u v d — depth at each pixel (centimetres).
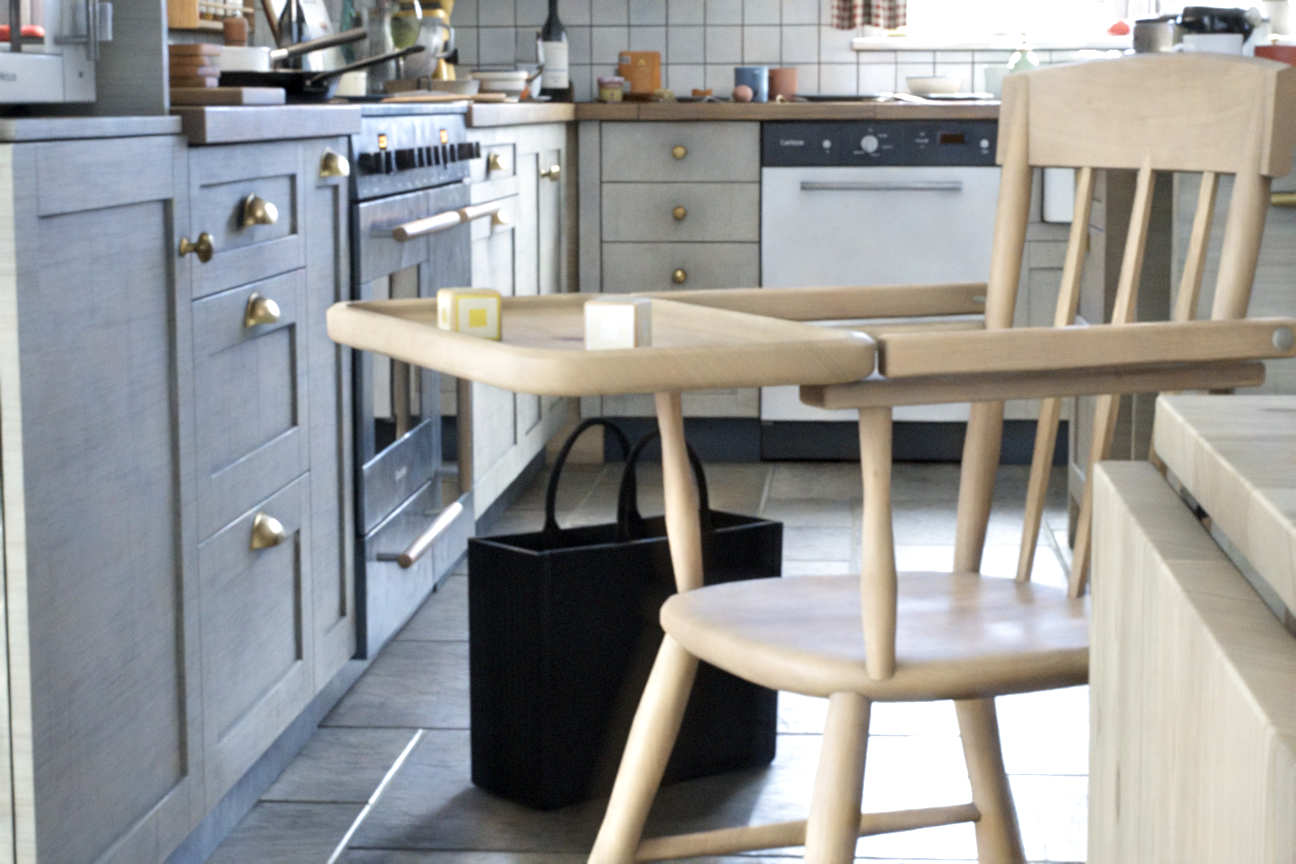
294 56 472.5
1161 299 417.1
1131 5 718.9
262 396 324.9
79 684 249.1
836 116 651.1
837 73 709.9
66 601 244.8
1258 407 132.8
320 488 356.6
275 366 332.1
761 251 670.3
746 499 609.8
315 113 341.8
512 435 561.5
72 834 247.2
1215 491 115.4
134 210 266.9
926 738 380.5
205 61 313.1
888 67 708.7
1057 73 196.5
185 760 286.9
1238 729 86.0
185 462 284.7
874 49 707.1
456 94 546.2
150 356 273.3
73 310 246.3
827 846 165.3
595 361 148.9
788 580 196.0
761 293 197.1
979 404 199.7
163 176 274.9
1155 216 415.6
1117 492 128.2
